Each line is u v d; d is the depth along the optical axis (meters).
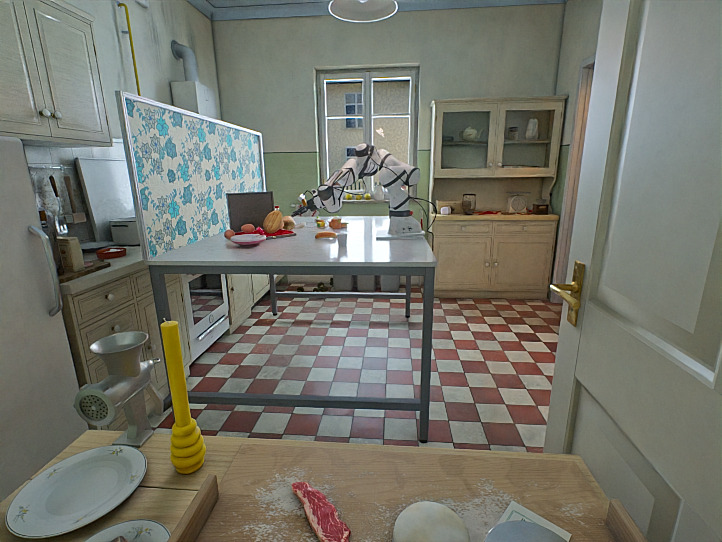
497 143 3.650
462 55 3.764
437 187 4.083
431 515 0.531
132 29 2.730
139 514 0.598
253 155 3.030
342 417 2.039
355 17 1.955
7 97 1.559
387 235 2.186
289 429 1.949
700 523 0.513
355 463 0.676
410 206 4.192
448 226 3.739
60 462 0.685
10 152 1.286
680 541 0.548
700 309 0.522
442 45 3.757
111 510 0.587
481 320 3.340
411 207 4.194
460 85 3.835
